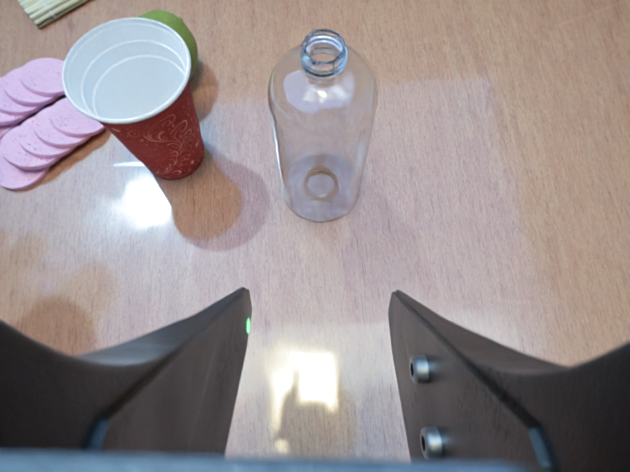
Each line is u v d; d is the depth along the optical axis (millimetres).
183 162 364
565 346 345
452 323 103
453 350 85
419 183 388
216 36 437
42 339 346
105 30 307
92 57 311
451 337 92
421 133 403
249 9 448
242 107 412
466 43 434
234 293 132
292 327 349
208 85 419
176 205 381
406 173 391
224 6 449
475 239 372
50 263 365
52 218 378
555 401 51
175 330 93
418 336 108
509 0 451
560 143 400
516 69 425
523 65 426
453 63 427
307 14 446
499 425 64
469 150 398
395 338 135
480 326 349
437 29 440
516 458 59
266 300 356
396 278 361
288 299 356
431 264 365
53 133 384
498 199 383
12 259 367
